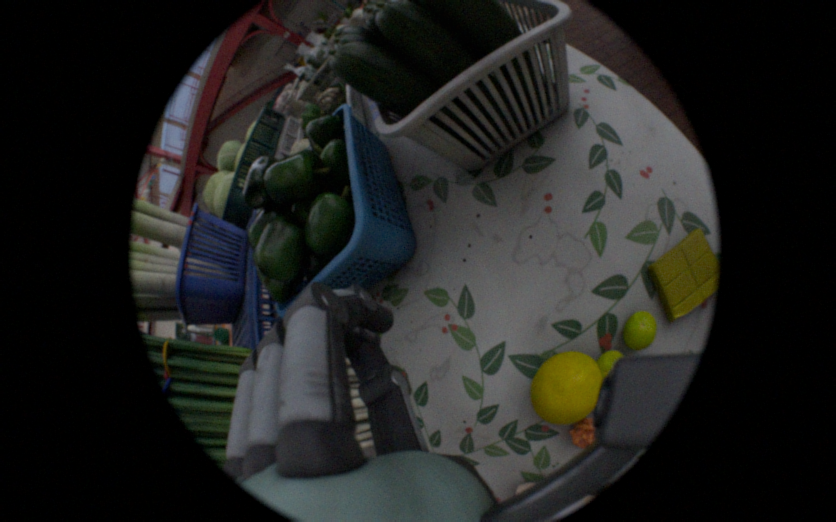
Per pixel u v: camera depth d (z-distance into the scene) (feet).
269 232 0.833
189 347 0.589
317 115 2.178
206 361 0.623
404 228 1.100
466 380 0.864
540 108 0.778
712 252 0.328
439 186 1.146
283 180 0.807
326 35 1.084
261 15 10.643
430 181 1.189
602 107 0.670
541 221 0.812
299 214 1.113
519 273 0.832
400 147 1.403
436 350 0.980
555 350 0.686
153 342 0.468
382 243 0.938
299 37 14.831
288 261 0.855
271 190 0.830
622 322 0.554
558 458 0.534
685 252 0.402
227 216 1.690
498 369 0.797
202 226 1.235
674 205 0.468
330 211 0.825
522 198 0.874
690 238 0.393
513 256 0.859
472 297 0.932
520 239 0.853
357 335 0.402
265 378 0.172
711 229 0.356
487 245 0.935
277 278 0.843
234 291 1.264
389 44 0.612
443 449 0.830
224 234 1.332
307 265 1.022
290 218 1.057
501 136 0.966
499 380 0.783
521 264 0.834
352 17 0.973
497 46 0.521
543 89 0.637
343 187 1.140
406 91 0.644
